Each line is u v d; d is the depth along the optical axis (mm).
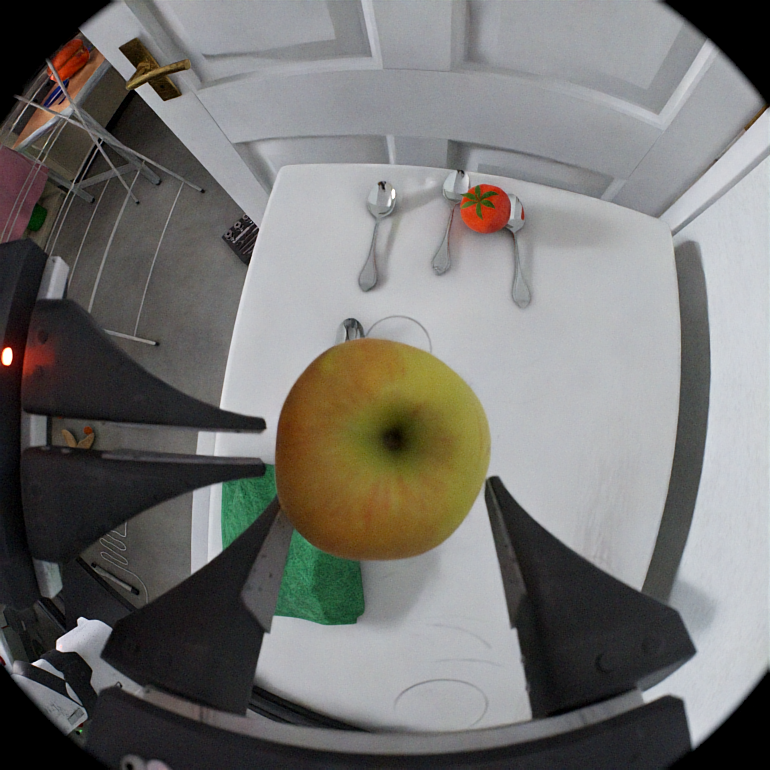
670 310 341
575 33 209
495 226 338
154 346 1353
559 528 337
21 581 52
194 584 74
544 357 355
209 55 295
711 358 352
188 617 63
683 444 398
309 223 397
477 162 510
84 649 278
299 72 347
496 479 108
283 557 100
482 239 373
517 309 362
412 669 338
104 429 1357
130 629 56
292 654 354
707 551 288
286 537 106
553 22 205
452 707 326
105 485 72
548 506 341
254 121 453
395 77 349
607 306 351
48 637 1345
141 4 164
